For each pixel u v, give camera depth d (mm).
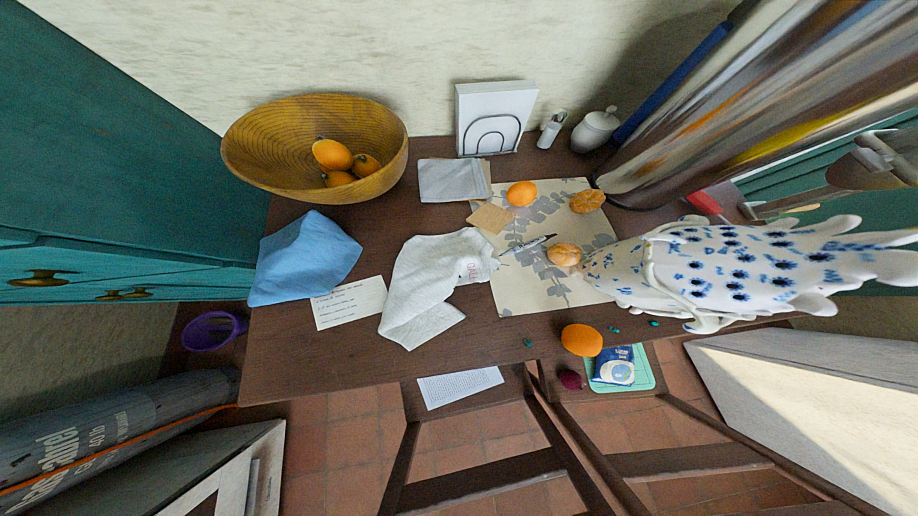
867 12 125
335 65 280
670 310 219
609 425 856
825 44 141
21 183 180
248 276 448
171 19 220
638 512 270
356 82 305
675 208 377
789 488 807
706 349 859
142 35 229
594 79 347
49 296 401
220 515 533
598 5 253
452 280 281
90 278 303
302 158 328
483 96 284
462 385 508
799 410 640
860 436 544
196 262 300
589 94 374
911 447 481
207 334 888
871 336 784
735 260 166
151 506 456
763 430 733
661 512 764
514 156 407
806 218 818
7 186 174
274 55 262
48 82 203
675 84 302
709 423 421
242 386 247
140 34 228
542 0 242
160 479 536
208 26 229
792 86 161
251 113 268
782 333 907
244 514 587
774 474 821
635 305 246
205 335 881
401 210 348
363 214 342
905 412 480
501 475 325
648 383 527
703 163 240
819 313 136
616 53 310
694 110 213
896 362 587
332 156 273
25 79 192
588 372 530
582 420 858
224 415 802
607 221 359
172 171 286
